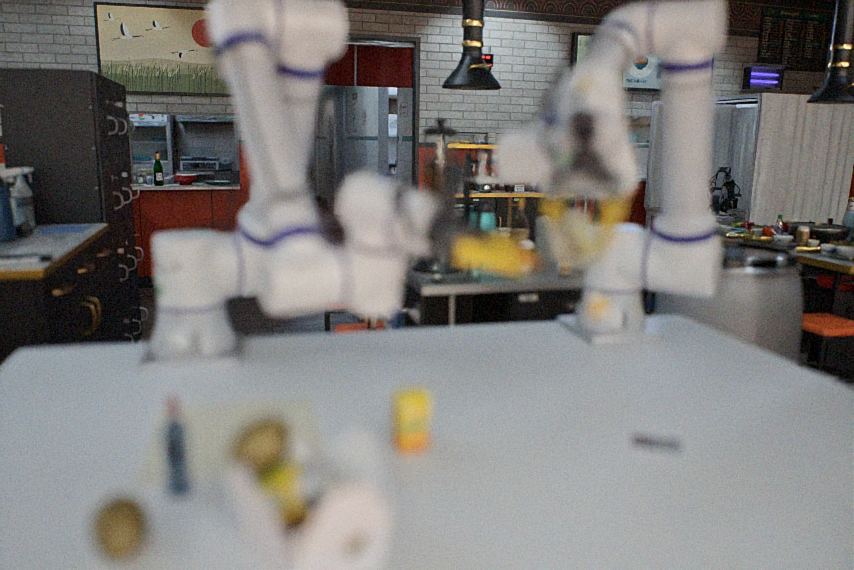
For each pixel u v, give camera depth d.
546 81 6.574
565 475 1.108
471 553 0.894
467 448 1.200
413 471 1.114
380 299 1.173
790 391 1.500
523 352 1.752
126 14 5.481
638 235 1.836
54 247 2.560
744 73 7.107
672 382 1.548
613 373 1.603
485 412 1.361
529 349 1.778
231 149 9.792
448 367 1.627
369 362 1.654
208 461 1.129
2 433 1.221
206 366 1.591
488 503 1.019
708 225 1.697
